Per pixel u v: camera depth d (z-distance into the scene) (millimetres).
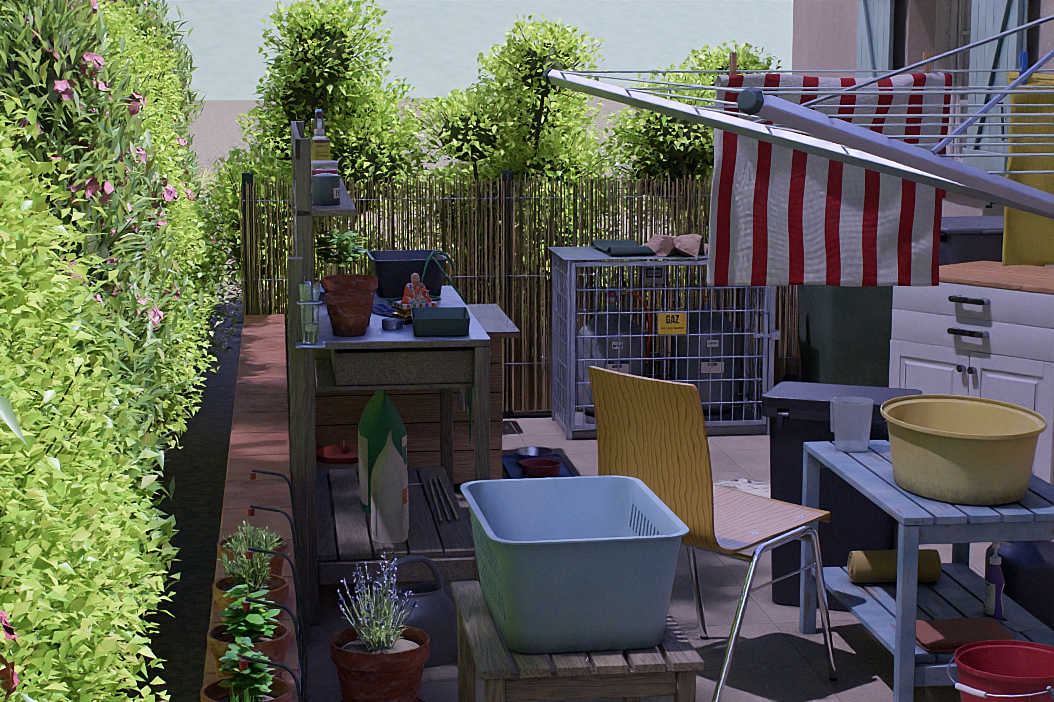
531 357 8763
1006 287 7282
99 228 5896
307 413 5557
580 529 4087
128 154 6313
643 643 3667
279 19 8830
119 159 6082
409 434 7227
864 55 10958
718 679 4872
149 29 9196
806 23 12506
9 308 2917
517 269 8690
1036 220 3558
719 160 3466
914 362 7648
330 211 5474
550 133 9160
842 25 11715
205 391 9433
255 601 3114
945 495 4772
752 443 8212
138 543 5278
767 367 8361
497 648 3679
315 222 8934
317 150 6154
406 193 8571
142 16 9598
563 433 8425
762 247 3505
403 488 5795
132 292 6127
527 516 4068
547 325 8746
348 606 5847
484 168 9224
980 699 4479
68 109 5965
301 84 8952
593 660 3612
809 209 3508
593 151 9082
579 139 9205
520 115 9231
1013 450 4707
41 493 3356
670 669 3618
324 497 6394
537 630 3623
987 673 4440
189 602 5882
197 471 7676
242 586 3472
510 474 7602
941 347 7535
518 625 3625
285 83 9027
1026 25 2874
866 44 10854
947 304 7494
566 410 8272
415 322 5611
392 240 8598
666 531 3762
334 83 9373
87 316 5253
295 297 5320
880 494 4875
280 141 9299
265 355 7423
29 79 5883
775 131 3152
